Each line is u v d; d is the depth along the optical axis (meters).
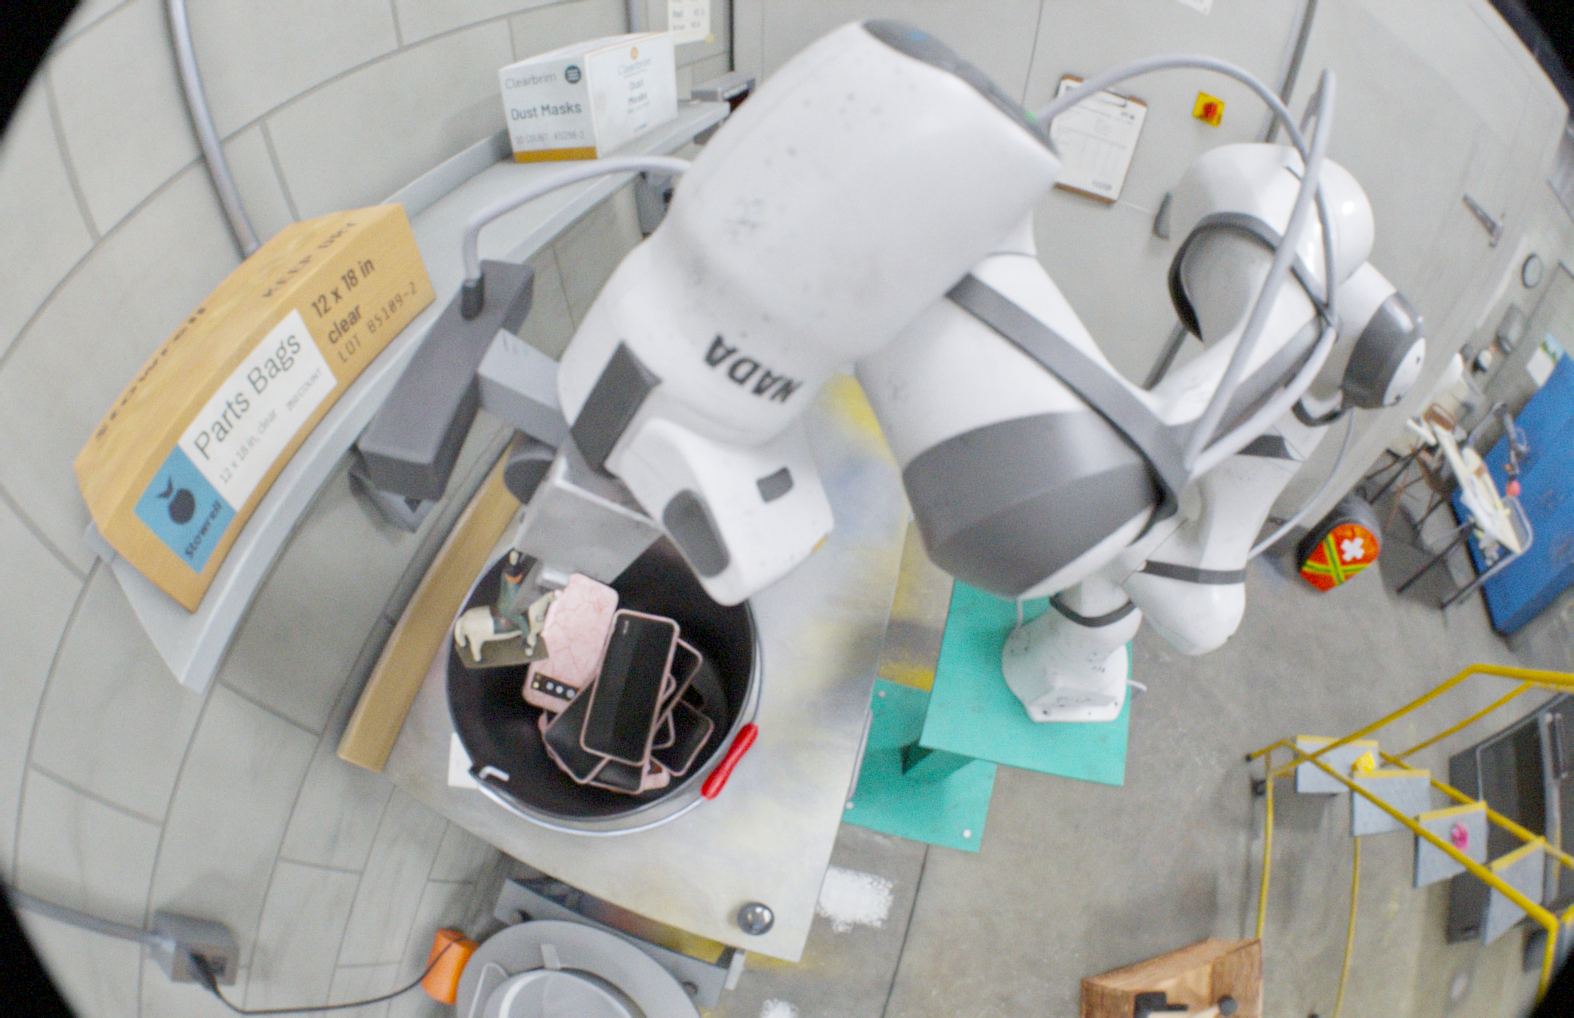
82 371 0.142
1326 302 0.172
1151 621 0.504
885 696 1.592
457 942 0.677
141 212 0.154
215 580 0.198
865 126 0.107
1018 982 1.075
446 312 0.189
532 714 0.615
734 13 1.009
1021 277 0.179
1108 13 0.765
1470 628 1.620
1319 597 1.806
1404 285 0.821
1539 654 1.361
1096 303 1.419
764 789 0.635
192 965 0.153
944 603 1.796
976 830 1.350
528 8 0.491
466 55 0.446
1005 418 0.166
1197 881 1.188
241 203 0.252
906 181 0.113
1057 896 1.224
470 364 0.180
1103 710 0.740
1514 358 1.509
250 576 0.215
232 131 0.212
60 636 0.130
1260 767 1.391
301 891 0.411
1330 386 0.310
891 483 0.925
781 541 0.201
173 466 0.159
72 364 0.128
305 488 0.254
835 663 0.738
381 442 0.148
